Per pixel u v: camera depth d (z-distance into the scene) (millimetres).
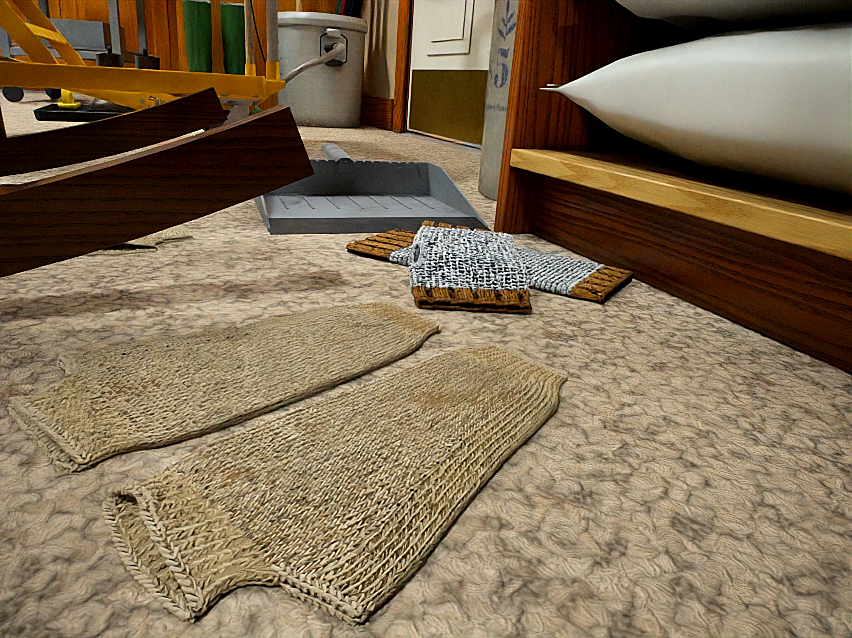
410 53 1851
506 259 479
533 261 521
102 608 167
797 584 193
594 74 520
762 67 373
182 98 765
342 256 526
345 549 191
